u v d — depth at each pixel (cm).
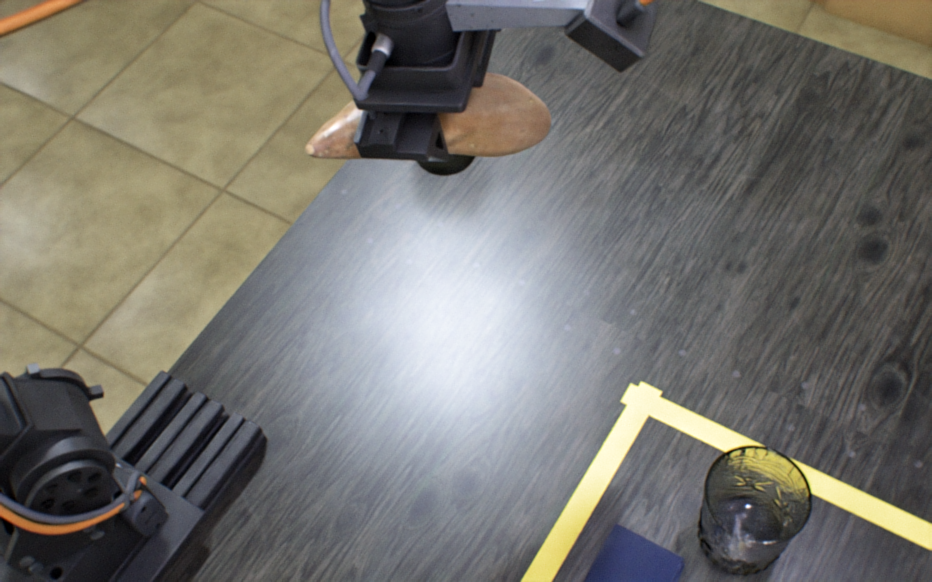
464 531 86.9
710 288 98.9
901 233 101.2
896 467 87.8
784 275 99.2
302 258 103.7
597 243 102.6
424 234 104.5
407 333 98.1
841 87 112.2
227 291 209.3
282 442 92.5
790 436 90.0
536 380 94.5
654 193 105.7
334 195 108.0
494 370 95.3
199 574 86.2
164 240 217.5
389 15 57.9
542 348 96.3
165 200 223.6
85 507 73.4
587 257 101.8
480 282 100.8
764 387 92.8
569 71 116.0
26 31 256.4
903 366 93.1
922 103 110.3
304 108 236.4
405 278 101.6
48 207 224.4
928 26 232.6
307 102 237.4
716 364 94.3
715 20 119.1
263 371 96.7
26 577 75.9
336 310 100.0
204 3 258.6
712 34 117.9
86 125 237.6
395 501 88.8
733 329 96.3
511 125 69.4
